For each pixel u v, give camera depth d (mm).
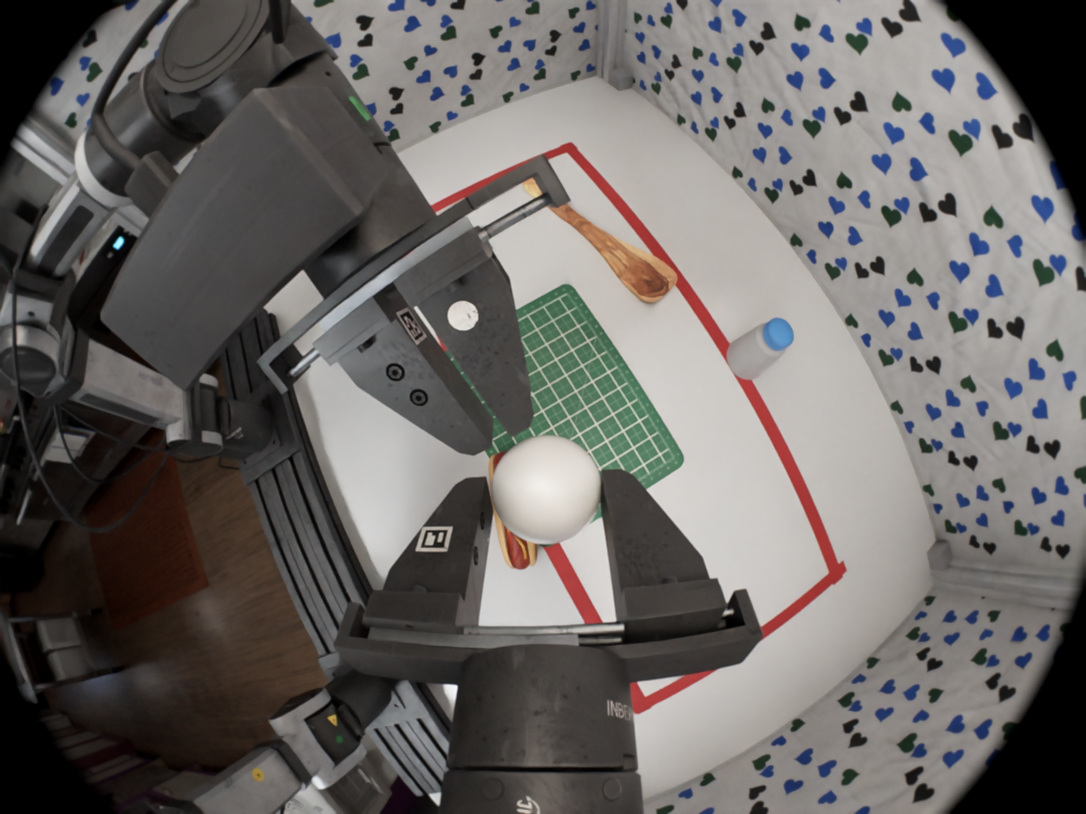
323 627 441
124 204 101
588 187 571
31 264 75
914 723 199
